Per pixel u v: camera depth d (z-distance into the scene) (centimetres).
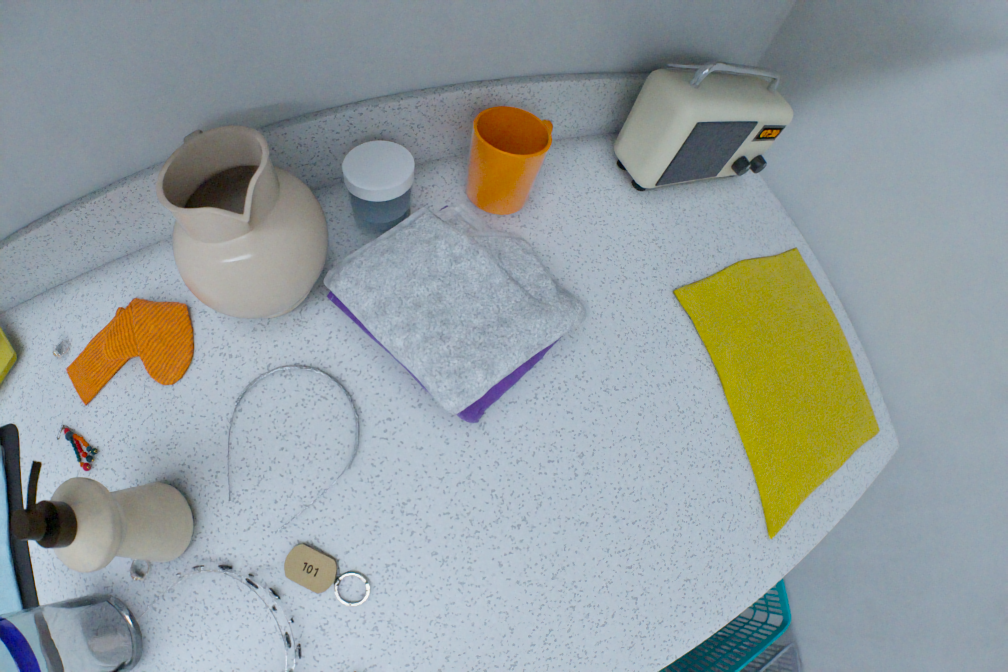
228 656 28.2
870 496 38.3
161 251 43.2
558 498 33.4
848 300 40.2
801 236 44.8
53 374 37.7
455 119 41.9
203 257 28.6
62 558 19.7
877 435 33.2
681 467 33.8
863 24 21.8
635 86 42.1
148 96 28.7
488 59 36.9
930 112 18.6
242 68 30.2
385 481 34.2
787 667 53.0
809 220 43.8
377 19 29.8
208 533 32.3
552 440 35.3
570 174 46.9
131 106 28.8
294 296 33.9
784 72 37.6
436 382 32.3
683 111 32.8
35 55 20.0
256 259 29.2
